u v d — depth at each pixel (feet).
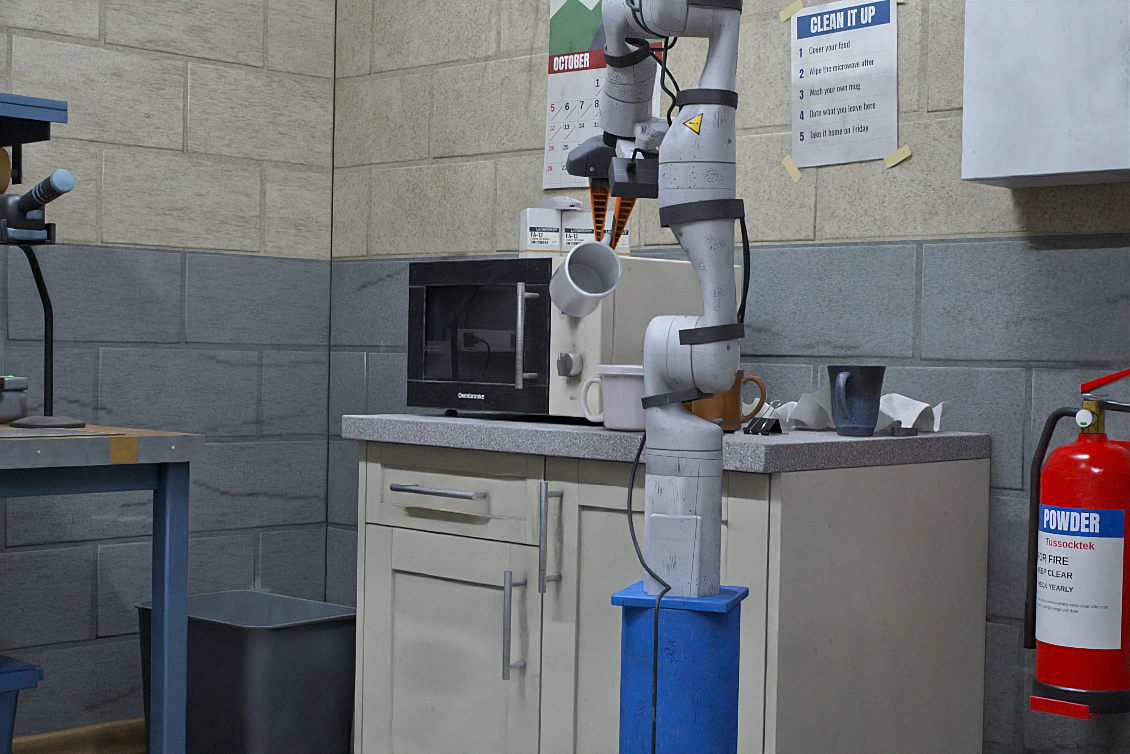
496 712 8.687
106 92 11.131
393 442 9.021
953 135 8.868
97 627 11.204
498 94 11.283
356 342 12.341
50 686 10.963
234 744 9.940
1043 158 7.963
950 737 8.499
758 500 7.470
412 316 9.496
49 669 10.955
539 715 8.439
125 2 11.213
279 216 12.194
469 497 8.578
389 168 12.086
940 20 8.918
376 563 9.319
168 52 11.469
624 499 8.029
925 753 8.328
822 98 9.435
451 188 11.617
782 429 8.670
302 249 12.354
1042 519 7.961
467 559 8.801
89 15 11.021
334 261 12.530
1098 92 7.767
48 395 9.278
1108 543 7.746
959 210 8.844
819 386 9.469
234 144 11.886
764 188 9.732
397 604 9.235
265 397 12.151
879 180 9.190
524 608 8.504
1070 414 8.033
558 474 8.335
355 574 12.352
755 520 7.482
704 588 6.416
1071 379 8.397
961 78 8.829
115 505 11.274
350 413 12.388
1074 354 8.389
